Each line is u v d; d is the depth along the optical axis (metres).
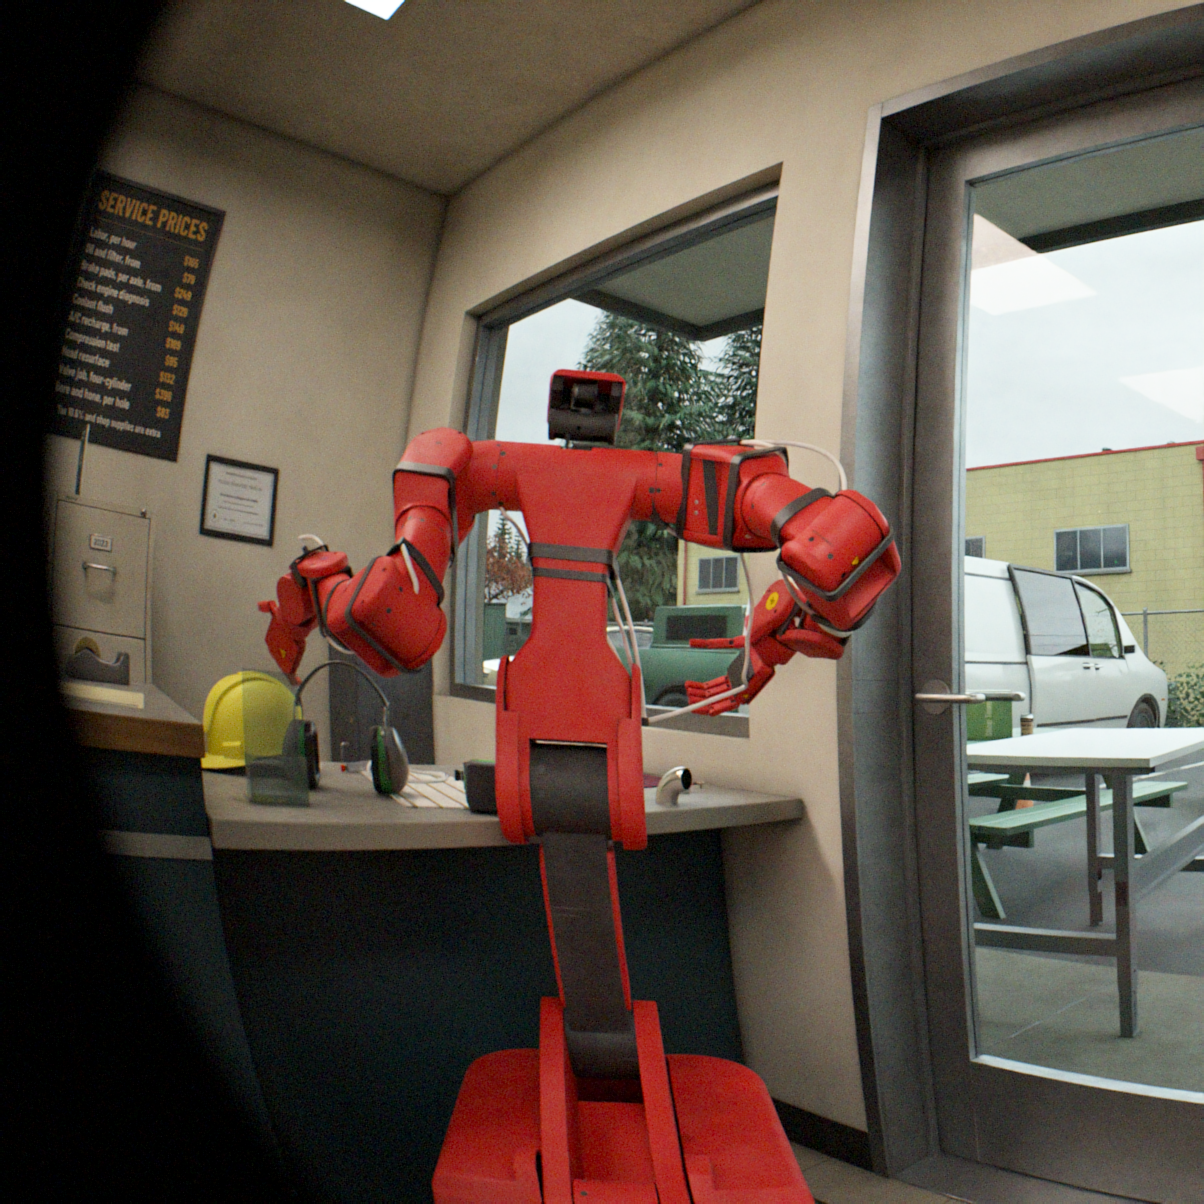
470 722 2.425
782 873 1.826
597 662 1.238
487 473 1.221
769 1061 1.791
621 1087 1.279
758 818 1.707
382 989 1.099
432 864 1.265
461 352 2.751
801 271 2.022
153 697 0.879
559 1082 1.011
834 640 1.478
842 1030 1.721
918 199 2.083
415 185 2.861
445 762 2.487
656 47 2.403
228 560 2.120
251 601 2.195
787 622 1.499
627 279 3.545
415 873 1.229
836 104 2.071
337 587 1.023
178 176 1.859
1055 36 1.841
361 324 2.672
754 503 1.285
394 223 2.785
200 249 1.990
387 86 2.225
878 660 1.876
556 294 2.623
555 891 1.150
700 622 11.079
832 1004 1.738
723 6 2.276
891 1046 1.727
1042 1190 1.624
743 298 3.865
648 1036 1.183
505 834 1.110
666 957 1.700
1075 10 1.833
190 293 1.968
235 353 2.165
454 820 1.134
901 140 2.055
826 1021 1.740
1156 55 1.820
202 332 2.029
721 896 1.871
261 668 2.200
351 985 1.044
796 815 1.799
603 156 2.490
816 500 1.279
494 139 2.696
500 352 2.905
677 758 1.992
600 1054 1.155
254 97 1.997
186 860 0.706
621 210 2.387
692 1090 1.215
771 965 1.814
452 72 2.265
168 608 1.868
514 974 1.362
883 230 1.989
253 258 2.212
